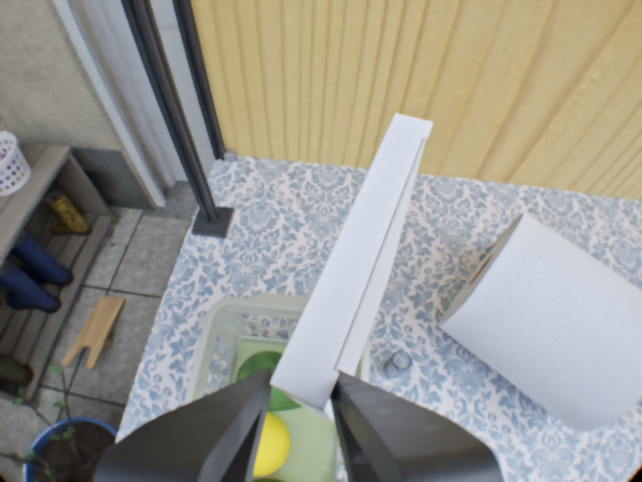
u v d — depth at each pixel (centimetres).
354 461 9.6
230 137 65.7
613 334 31.7
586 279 34.8
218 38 49.6
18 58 94.5
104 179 139.7
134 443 6.3
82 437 83.9
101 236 140.0
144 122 132.2
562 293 34.3
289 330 44.4
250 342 48.4
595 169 61.0
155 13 99.3
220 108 60.3
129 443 6.3
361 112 57.7
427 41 46.6
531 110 53.1
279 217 61.1
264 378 11.7
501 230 60.7
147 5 30.5
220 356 41.5
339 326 12.4
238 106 59.5
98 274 137.1
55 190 134.0
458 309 39.3
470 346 41.1
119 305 127.4
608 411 31.4
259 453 35.1
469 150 61.7
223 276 54.3
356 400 9.4
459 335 41.2
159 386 44.7
